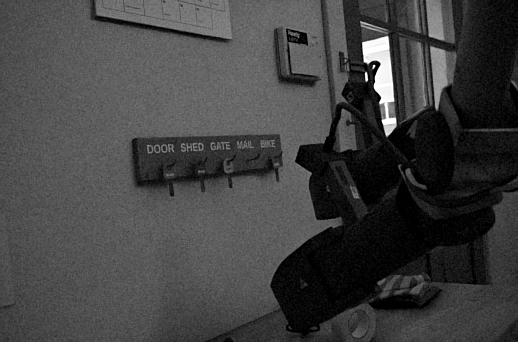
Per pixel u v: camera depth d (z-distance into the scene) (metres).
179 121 0.921
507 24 0.357
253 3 1.098
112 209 0.806
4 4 0.697
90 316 0.767
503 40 0.364
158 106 0.887
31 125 0.716
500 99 0.396
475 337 0.800
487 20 0.359
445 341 0.796
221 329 0.970
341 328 0.786
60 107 0.750
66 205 0.748
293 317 0.620
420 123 0.446
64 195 0.747
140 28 0.868
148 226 0.856
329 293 0.579
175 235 0.899
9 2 0.702
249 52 1.079
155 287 0.860
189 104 0.942
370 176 0.714
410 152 0.640
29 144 0.712
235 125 1.033
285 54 1.135
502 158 0.414
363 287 0.557
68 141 0.756
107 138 0.807
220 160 0.973
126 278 0.818
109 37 0.820
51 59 0.744
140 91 0.860
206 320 0.943
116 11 0.822
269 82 1.124
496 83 0.385
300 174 1.191
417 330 0.857
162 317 0.867
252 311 1.039
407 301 0.988
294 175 1.173
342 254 0.559
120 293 0.808
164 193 0.886
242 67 1.059
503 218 2.384
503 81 0.386
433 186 0.437
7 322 0.676
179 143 0.898
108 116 0.810
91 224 0.777
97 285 0.778
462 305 0.968
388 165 0.679
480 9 0.358
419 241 0.504
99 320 0.778
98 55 0.803
